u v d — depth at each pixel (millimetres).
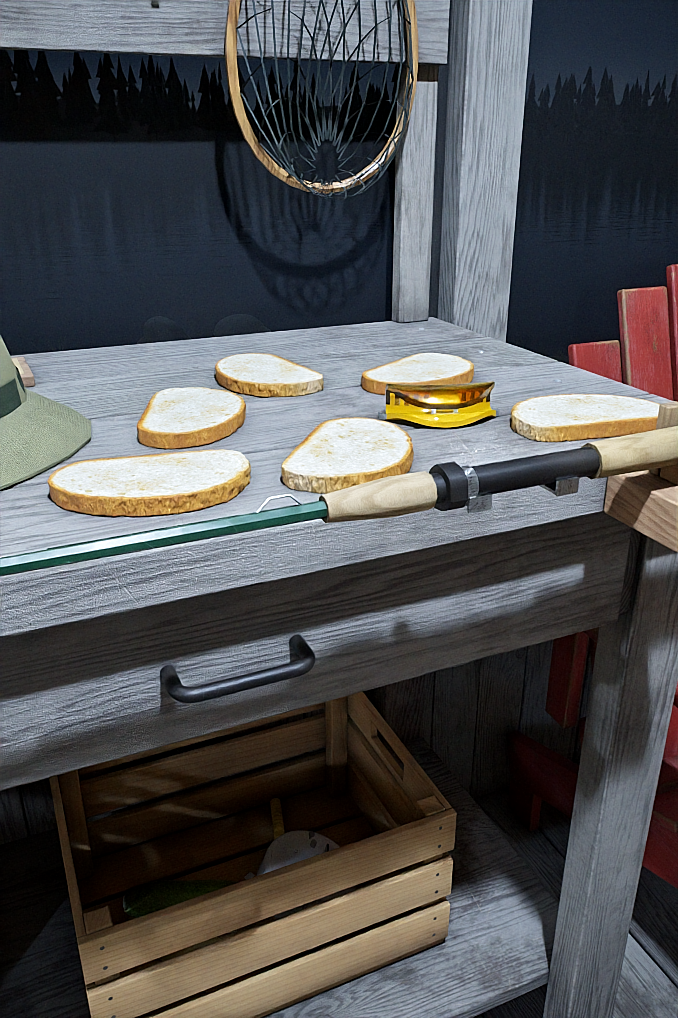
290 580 553
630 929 1279
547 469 511
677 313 1214
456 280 1120
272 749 1141
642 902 1324
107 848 1088
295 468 564
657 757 813
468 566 613
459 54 1027
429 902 951
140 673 532
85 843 1041
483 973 951
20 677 499
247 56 872
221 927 817
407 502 472
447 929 969
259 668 569
